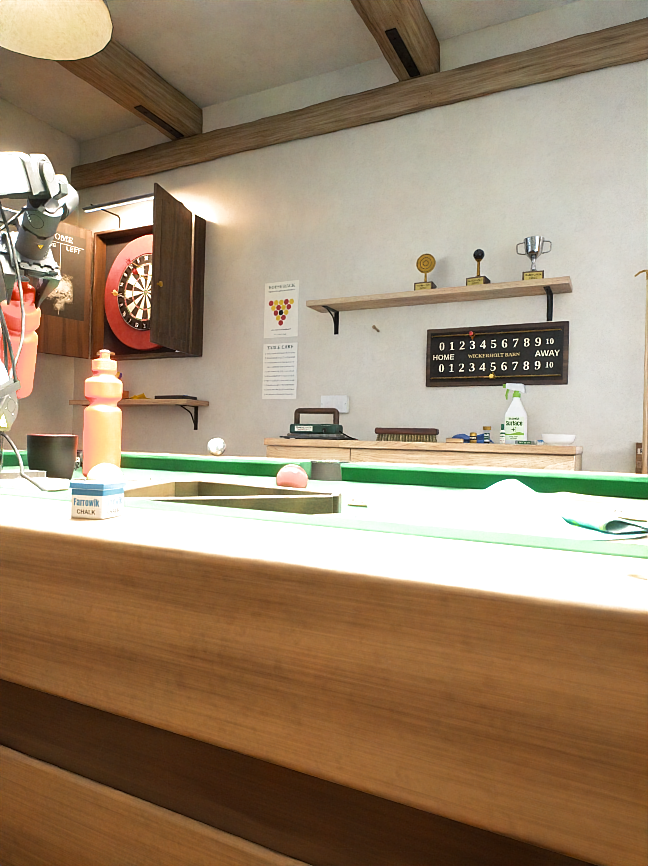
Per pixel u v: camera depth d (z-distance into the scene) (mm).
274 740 253
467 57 2741
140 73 2982
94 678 301
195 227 3315
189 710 273
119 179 3655
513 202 2636
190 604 274
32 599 322
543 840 205
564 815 202
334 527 354
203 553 273
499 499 604
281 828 290
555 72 2511
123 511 378
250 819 299
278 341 3167
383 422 2891
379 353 2908
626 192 2436
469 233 2721
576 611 201
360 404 2948
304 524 363
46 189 1017
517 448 2190
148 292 3513
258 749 256
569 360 2520
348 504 821
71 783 347
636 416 2404
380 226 2918
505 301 2643
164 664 280
